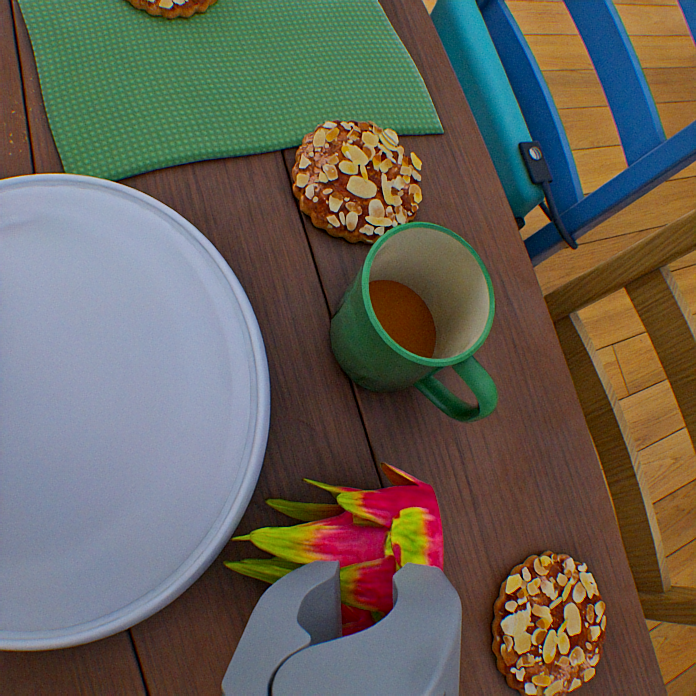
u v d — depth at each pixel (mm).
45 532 219
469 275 316
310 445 350
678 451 1345
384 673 149
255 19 413
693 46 1802
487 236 422
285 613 183
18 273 185
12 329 172
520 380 400
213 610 311
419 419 372
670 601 515
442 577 218
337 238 388
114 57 375
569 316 576
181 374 263
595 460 402
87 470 216
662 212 1535
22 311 178
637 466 556
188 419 264
